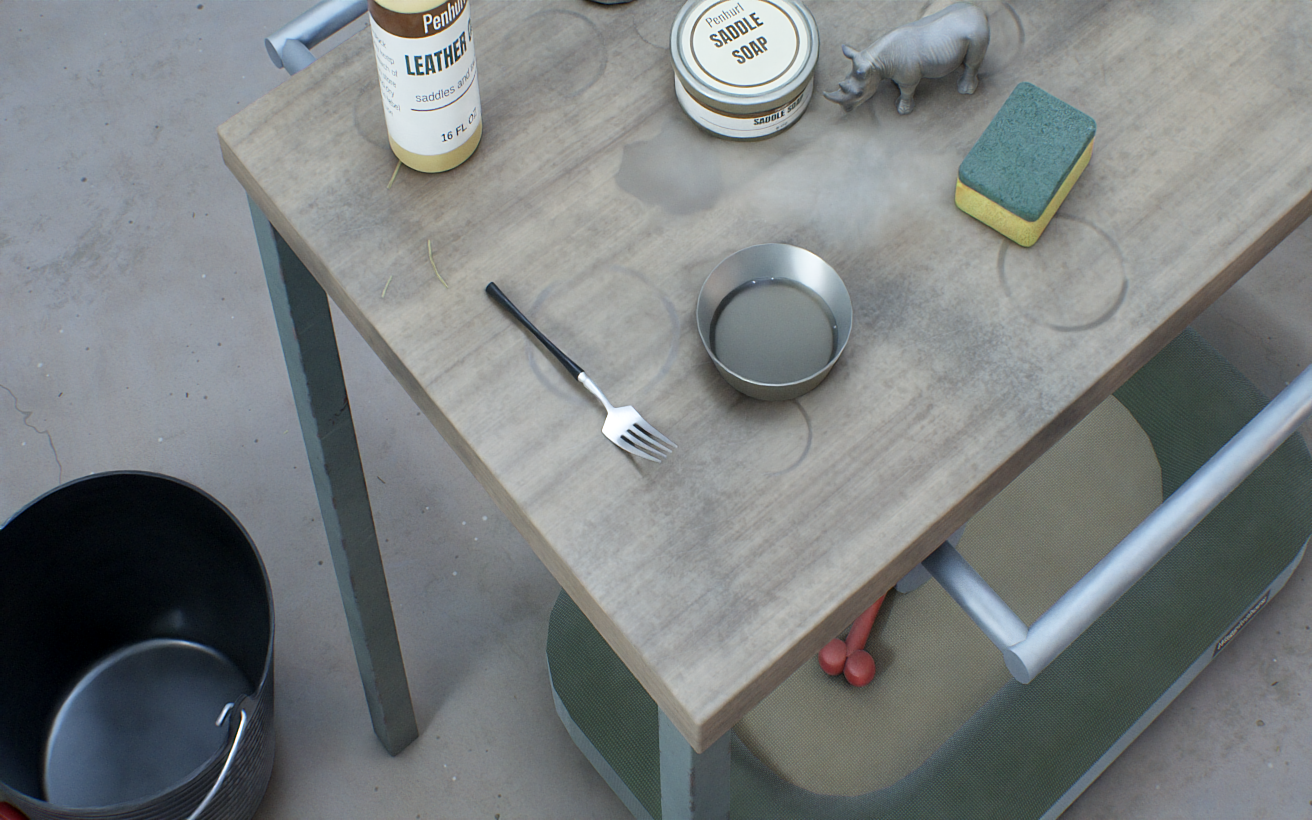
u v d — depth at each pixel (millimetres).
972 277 1454
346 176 1509
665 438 1373
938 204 1488
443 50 1421
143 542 2159
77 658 2219
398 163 1512
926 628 2187
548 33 1578
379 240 1478
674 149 1517
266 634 2082
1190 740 2181
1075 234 1472
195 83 2677
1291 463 2243
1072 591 1401
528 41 1574
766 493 1366
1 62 2704
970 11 1502
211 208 2570
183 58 2700
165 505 2120
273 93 1552
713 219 1483
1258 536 2190
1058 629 1384
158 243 2543
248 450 2386
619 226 1481
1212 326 2456
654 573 1337
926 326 1433
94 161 2613
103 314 2489
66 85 2680
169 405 2420
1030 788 2055
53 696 2206
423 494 2353
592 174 1506
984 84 1546
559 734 2198
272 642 2002
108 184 2593
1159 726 2190
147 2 2754
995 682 2153
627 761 2086
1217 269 1455
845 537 1348
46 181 2598
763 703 2145
